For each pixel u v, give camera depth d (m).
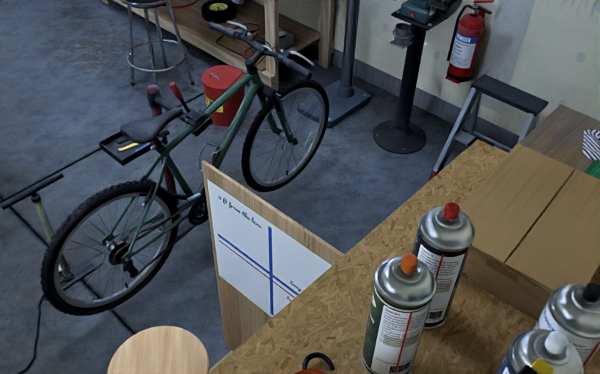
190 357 1.924
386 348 0.694
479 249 0.817
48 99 4.028
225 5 4.429
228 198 1.843
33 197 2.507
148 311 2.786
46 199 3.325
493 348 0.783
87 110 3.940
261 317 2.154
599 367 0.764
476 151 1.078
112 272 2.952
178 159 3.583
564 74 3.150
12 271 2.953
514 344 0.570
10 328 2.713
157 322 2.742
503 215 0.864
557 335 0.533
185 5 4.546
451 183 1.016
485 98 3.579
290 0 4.341
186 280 2.919
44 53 4.462
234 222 1.901
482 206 0.878
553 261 0.802
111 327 2.721
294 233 1.675
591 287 0.599
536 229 0.845
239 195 1.784
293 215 3.247
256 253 1.908
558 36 3.068
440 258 0.700
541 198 0.891
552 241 0.828
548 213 0.868
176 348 1.947
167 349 1.944
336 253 1.576
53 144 3.679
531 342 0.552
